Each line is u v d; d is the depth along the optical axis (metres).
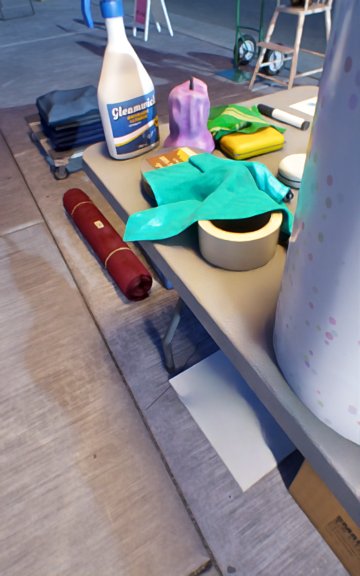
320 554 0.822
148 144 0.659
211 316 0.390
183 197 0.515
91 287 1.474
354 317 0.212
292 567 0.809
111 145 0.635
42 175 2.171
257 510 0.890
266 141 0.620
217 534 0.861
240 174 0.475
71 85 3.373
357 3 0.147
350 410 0.263
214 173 0.501
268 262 0.441
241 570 0.811
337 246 0.201
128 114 0.601
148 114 0.626
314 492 0.768
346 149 0.173
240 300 0.401
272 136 0.625
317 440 0.291
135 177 0.608
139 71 0.583
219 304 0.398
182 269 0.442
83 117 1.950
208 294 0.410
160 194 0.512
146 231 0.489
